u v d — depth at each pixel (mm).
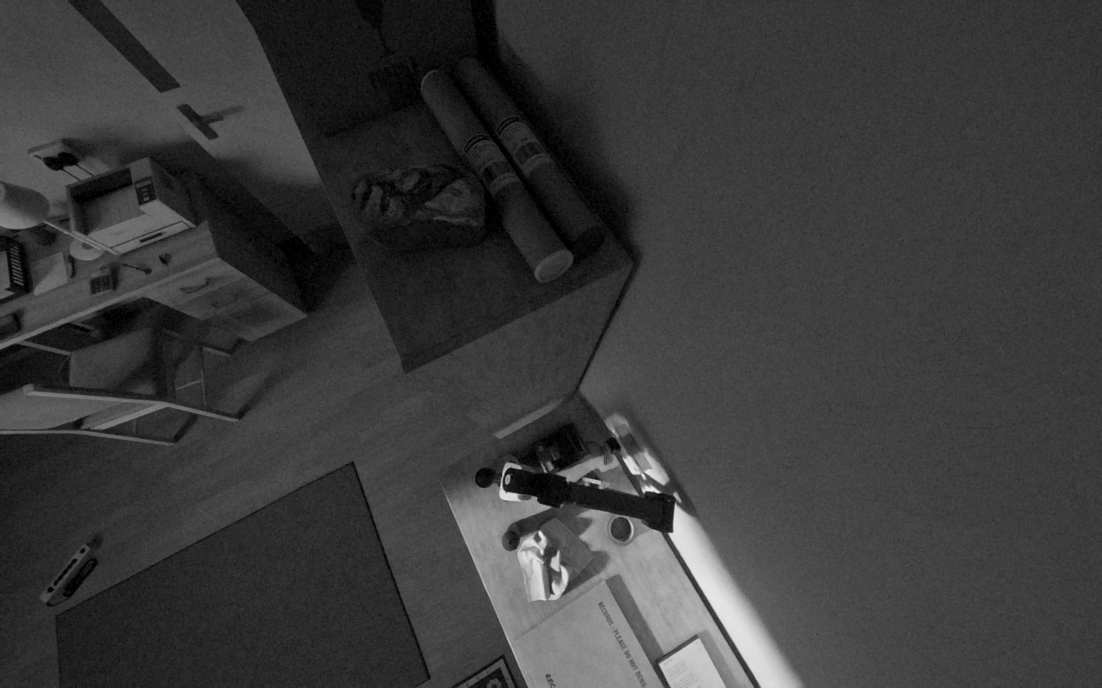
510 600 1068
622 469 1192
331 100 519
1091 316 168
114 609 1816
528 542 1103
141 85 1404
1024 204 170
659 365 612
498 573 1092
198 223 1720
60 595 1841
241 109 1620
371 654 1754
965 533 271
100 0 1191
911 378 253
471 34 541
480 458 1204
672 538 1118
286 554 1899
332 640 1773
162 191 1587
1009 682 297
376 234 433
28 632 1789
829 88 217
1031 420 205
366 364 2257
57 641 1772
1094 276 162
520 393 867
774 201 283
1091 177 150
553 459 1125
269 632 1784
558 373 884
